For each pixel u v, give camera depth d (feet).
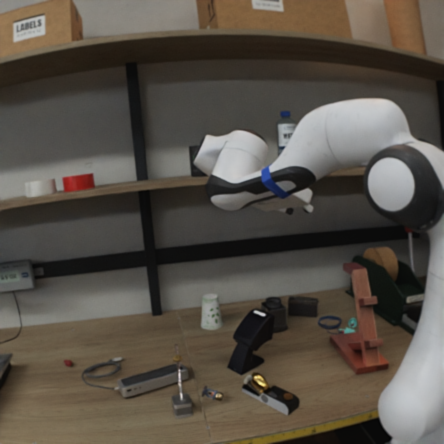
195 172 3.777
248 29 2.959
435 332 1.400
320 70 4.039
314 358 3.343
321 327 3.914
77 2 3.563
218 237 4.619
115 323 4.574
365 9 3.746
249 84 4.059
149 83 3.978
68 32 2.885
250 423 2.610
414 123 4.308
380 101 1.467
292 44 3.256
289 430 2.495
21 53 2.863
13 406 3.023
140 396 3.079
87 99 3.977
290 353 3.487
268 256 4.750
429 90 4.151
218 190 2.356
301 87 4.101
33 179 4.209
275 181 2.017
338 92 4.139
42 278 4.458
